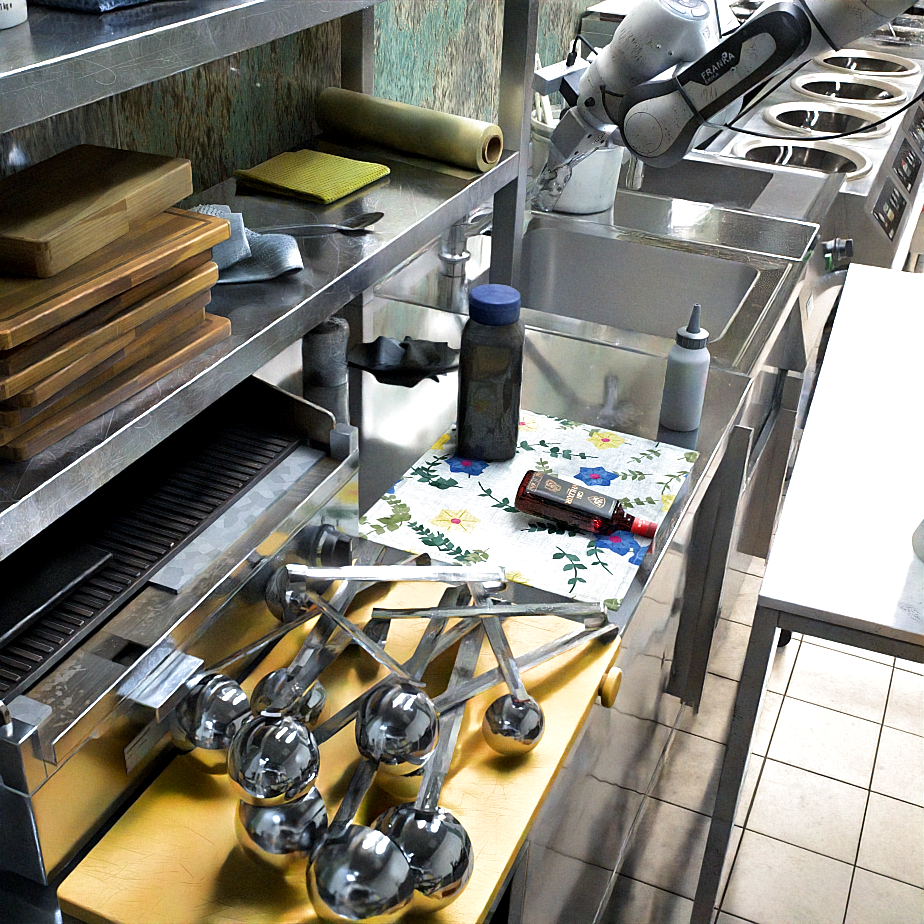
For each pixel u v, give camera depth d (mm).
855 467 1596
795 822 2238
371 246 1454
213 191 1603
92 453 1022
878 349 1916
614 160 2472
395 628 1291
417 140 1732
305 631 1281
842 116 3485
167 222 1136
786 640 2653
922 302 2089
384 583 1359
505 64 1760
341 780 1101
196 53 1022
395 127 1747
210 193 1596
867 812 2266
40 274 1007
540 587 1396
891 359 1886
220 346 1203
